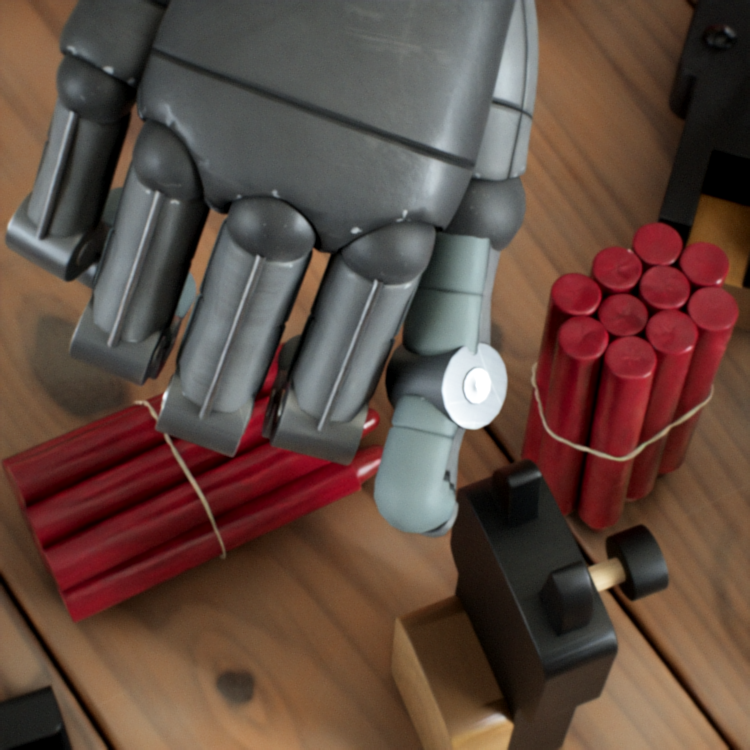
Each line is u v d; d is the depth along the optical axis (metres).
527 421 0.614
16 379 0.655
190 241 0.482
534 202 0.684
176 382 0.497
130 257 0.481
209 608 0.626
